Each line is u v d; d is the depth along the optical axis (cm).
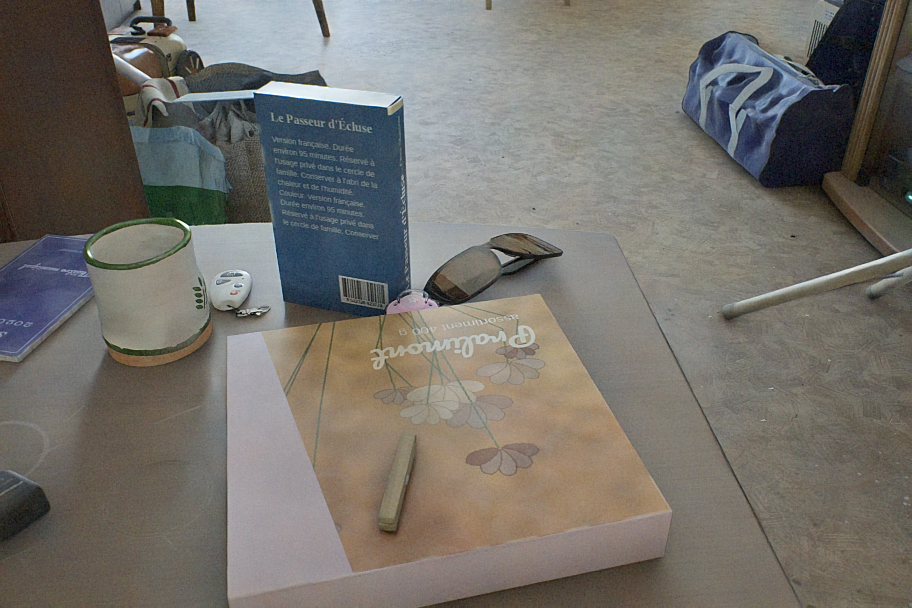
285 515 48.1
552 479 50.5
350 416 55.6
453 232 87.4
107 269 62.8
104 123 112.0
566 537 47.2
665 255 168.6
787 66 198.9
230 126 163.6
